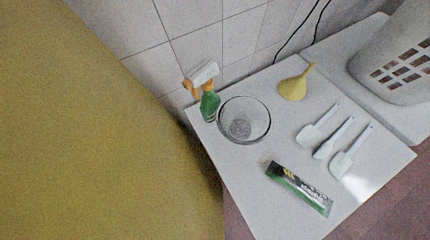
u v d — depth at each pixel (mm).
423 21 298
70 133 77
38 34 96
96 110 110
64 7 156
